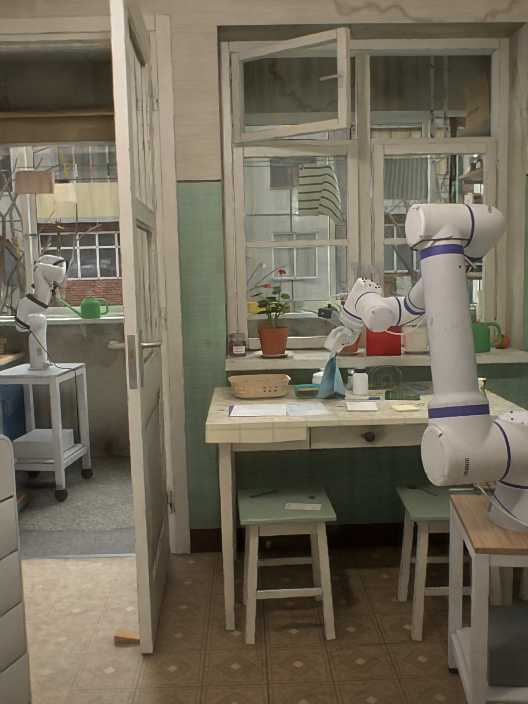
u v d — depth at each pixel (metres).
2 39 2.776
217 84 2.818
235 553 2.964
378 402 2.538
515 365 2.990
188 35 2.792
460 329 1.770
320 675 2.111
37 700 2.015
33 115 4.307
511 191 3.050
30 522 3.470
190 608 2.553
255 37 2.946
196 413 2.980
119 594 2.676
